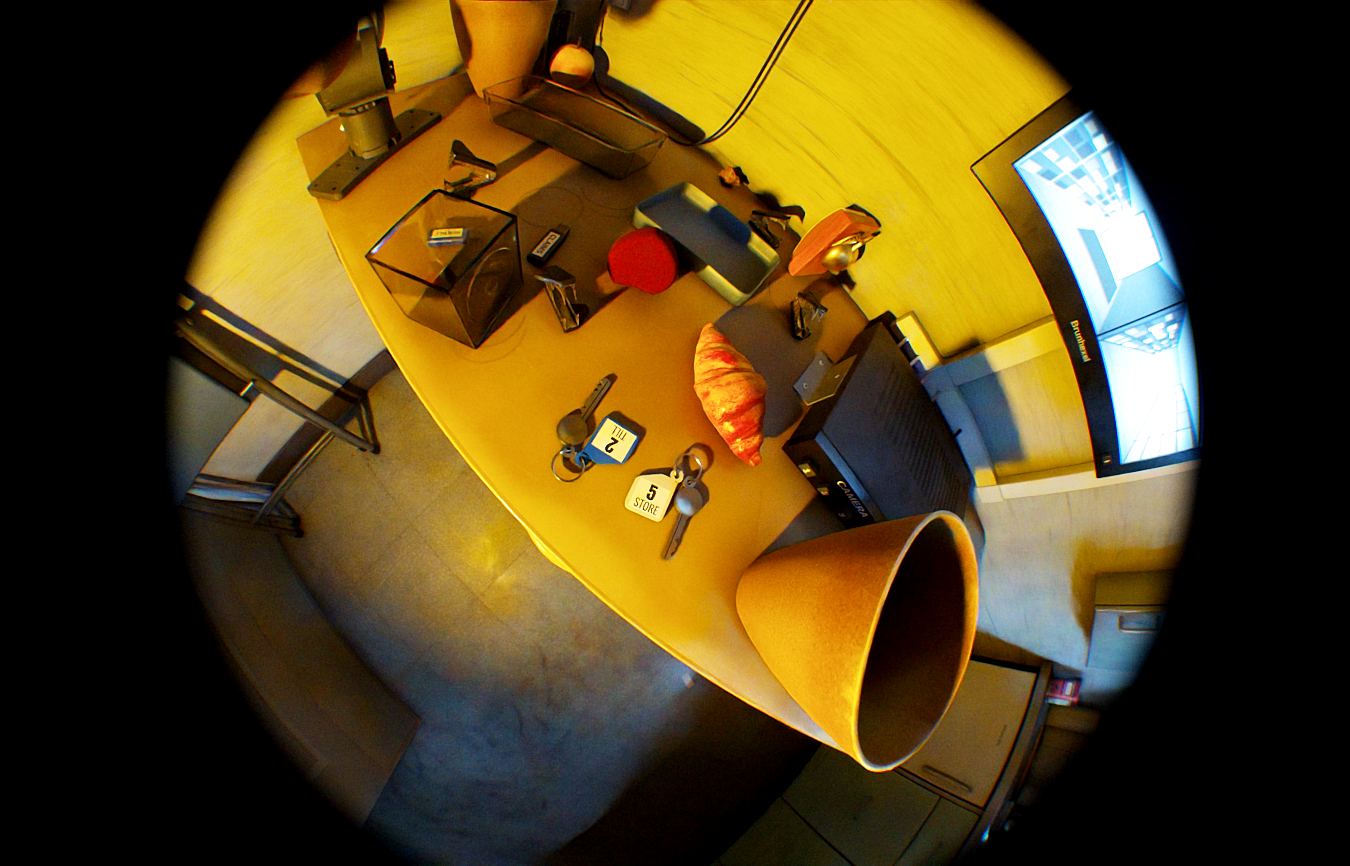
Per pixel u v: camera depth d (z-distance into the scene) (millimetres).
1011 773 283
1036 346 236
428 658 602
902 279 342
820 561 154
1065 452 270
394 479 692
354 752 260
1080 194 94
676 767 756
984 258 243
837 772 701
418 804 386
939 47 112
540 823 521
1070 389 230
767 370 309
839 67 193
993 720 467
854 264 379
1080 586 309
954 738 521
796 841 518
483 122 254
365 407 689
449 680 606
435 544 704
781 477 285
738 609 227
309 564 507
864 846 381
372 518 638
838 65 191
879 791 536
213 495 266
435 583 675
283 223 212
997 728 435
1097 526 252
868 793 553
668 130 371
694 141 382
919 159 222
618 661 812
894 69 160
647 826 634
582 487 219
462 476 780
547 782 597
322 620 463
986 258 241
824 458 251
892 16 112
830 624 114
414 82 220
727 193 369
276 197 172
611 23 255
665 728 793
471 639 672
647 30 251
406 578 642
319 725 237
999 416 341
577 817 575
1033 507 355
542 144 277
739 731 872
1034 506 353
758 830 629
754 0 164
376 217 186
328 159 161
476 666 653
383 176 193
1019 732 380
